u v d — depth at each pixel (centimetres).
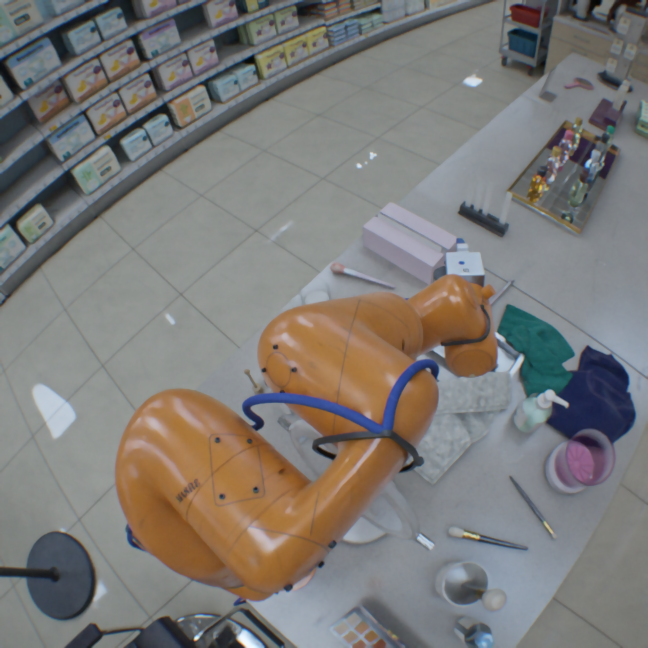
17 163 238.7
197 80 280.0
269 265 231.8
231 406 90.5
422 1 392.6
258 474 24.8
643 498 138.2
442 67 346.3
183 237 253.2
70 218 259.0
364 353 27.5
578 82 154.8
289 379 28.7
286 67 328.5
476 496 74.1
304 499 23.4
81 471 177.5
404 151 274.9
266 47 304.7
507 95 311.3
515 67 344.2
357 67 357.1
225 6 253.8
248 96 316.4
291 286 222.1
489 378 82.1
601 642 110.4
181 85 275.2
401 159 270.2
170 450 25.9
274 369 29.6
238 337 208.9
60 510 166.8
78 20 208.3
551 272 99.6
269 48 308.9
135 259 248.8
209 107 298.8
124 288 236.8
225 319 215.7
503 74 334.9
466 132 282.3
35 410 198.3
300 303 103.2
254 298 220.8
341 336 28.5
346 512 23.5
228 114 316.7
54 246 262.6
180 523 29.2
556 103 144.9
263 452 26.7
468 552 68.5
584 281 97.0
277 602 67.4
